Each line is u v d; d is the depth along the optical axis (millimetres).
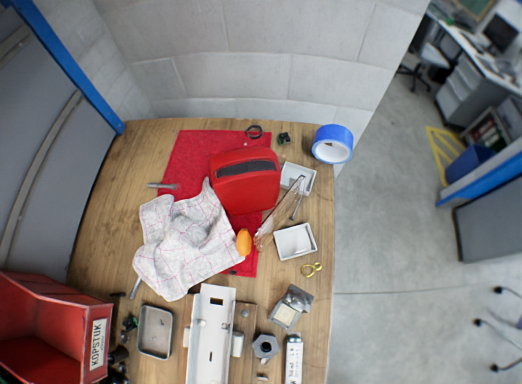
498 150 1394
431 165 1578
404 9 358
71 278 384
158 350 339
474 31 1519
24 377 129
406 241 1322
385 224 1373
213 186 299
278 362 341
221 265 409
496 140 1290
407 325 1095
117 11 385
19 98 213
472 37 1450
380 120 1757
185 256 392
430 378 923
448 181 1502
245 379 315
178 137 542
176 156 517
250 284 404
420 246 1305
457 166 1382
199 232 404
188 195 474
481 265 1221
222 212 383
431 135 1718
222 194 329
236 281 406
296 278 409
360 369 999
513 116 1047
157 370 321
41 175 295
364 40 470
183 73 631
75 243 421
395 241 1324
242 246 352
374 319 1125
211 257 416
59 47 264
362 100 685
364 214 1402
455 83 1485
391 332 1084
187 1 393
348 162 1565
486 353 932
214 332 326
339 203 1433
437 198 1454
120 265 408
